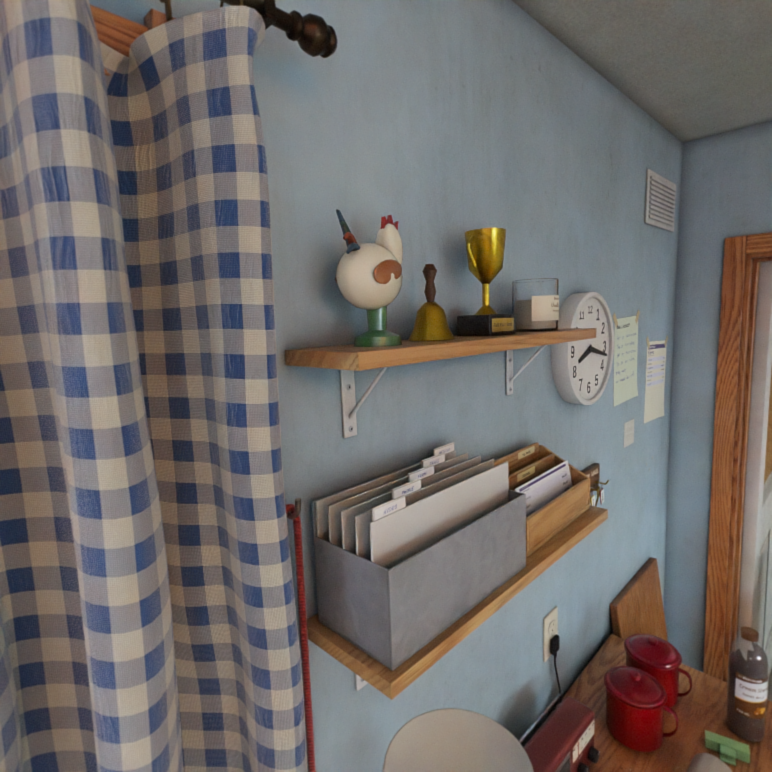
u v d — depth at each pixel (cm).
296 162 60.7
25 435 41.0
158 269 47.3
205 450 48.2
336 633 63.4
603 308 125.6
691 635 193.7
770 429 258.9
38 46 31.3
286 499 63.0
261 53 56.5
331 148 64.5
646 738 110.3
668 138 163.7
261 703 48.6
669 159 166.1
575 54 112.0
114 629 35.9
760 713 111.9
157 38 42.1
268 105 57.5
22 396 40.5
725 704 124.0
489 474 74.0
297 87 60.2
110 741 37.1
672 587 196.3
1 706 36.4
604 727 118.0
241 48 39.3
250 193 40.9
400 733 68.7
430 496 63.9
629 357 151.9
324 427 66.7
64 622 42.9
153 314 48.1
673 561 194.8
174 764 41.3
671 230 171.6
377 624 57.2
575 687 130.5
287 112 59.4
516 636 110.8
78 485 35.1
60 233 32.6
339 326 67.4
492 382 96.6
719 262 172.3
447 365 85.7
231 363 43.3
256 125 40.2
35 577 42.6
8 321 39.4
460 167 84.5
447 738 73.6
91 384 33.5
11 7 32.1
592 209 124.8
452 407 87.6
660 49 111.9
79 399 33.9
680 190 177.8
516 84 95.3
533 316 88.9
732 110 148.8
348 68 65.6
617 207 136.6
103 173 33.2
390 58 71.0
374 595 56.9
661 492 187.3
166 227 46.3
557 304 90.0
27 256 37.3
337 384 67.9
